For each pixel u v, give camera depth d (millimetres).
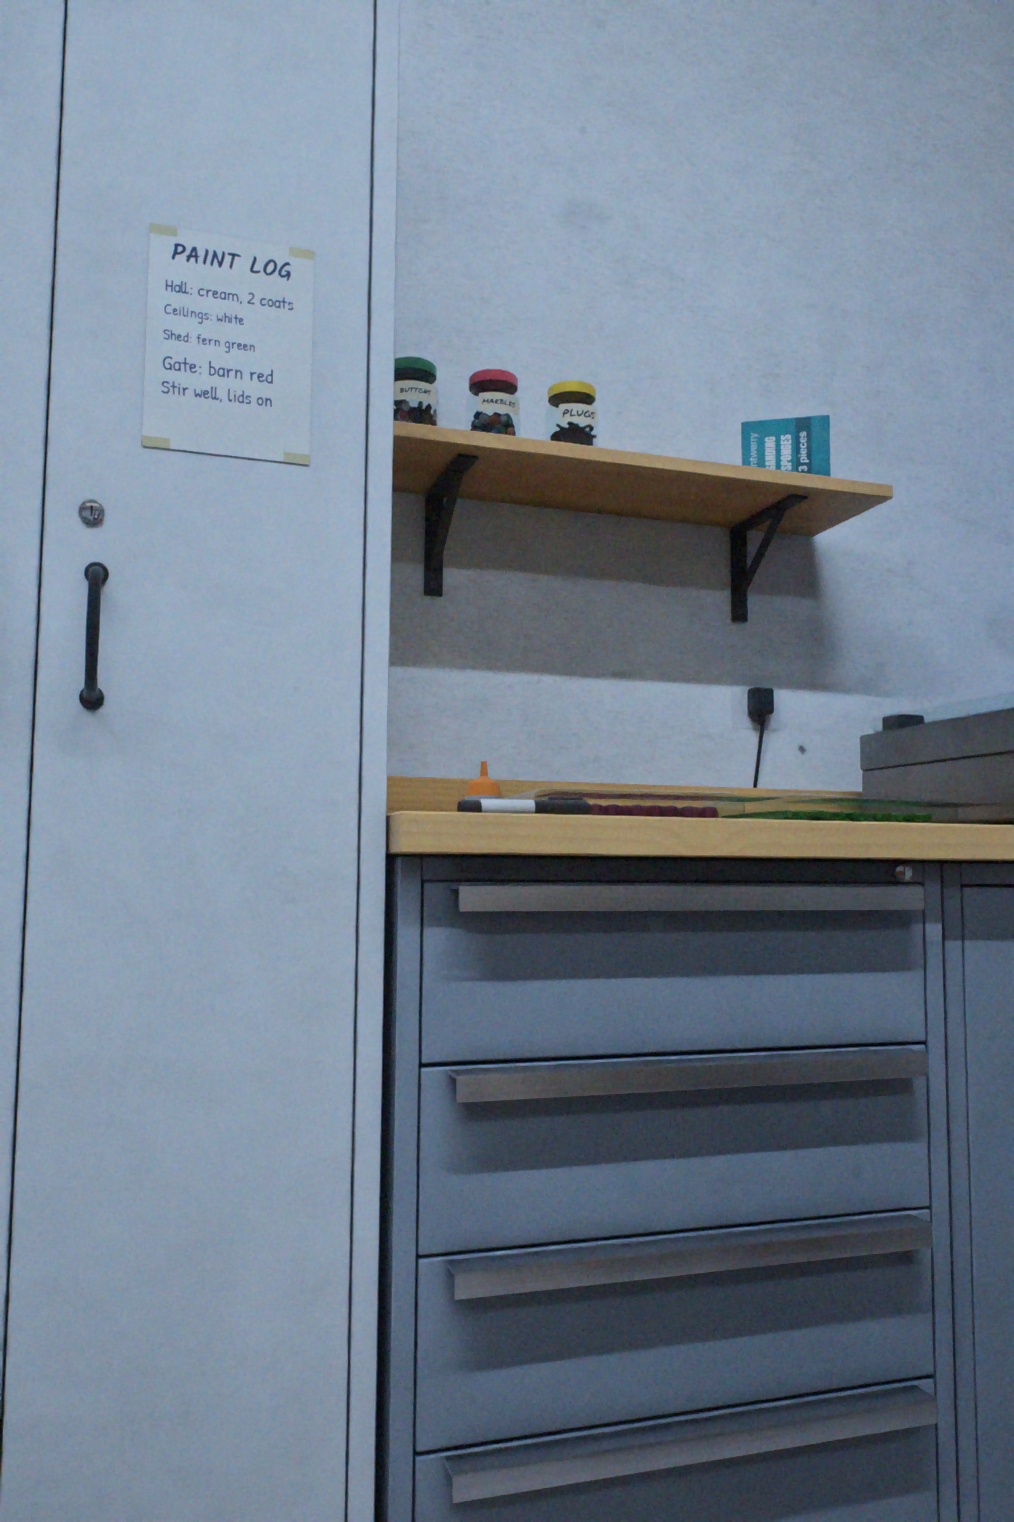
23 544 1008
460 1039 1081
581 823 1098
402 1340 1041
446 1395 1049
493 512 1633
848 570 1808
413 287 1625
